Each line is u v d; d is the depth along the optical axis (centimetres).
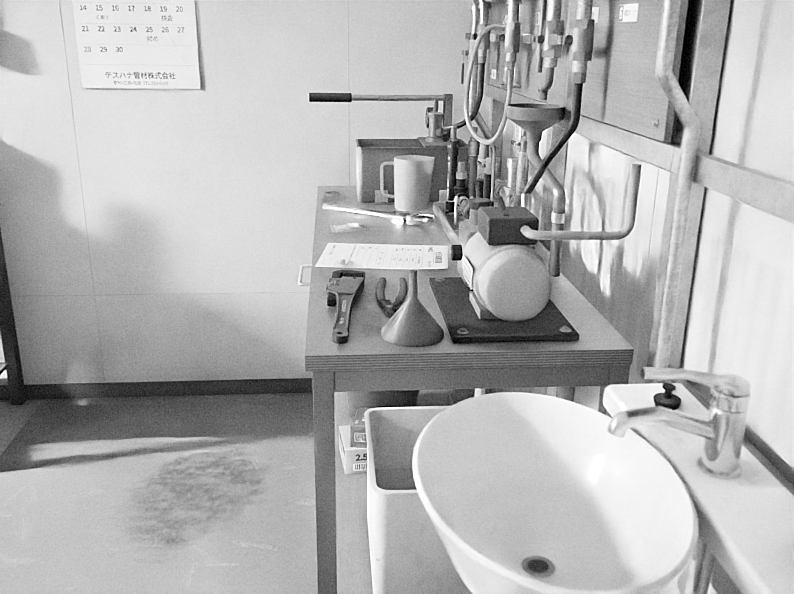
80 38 252.6
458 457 108.0
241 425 272.9
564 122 175.4
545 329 137.1
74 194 268.5
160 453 254.4
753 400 109.8
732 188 102.4
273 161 270.1
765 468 96.3
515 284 131.8
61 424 272.3
